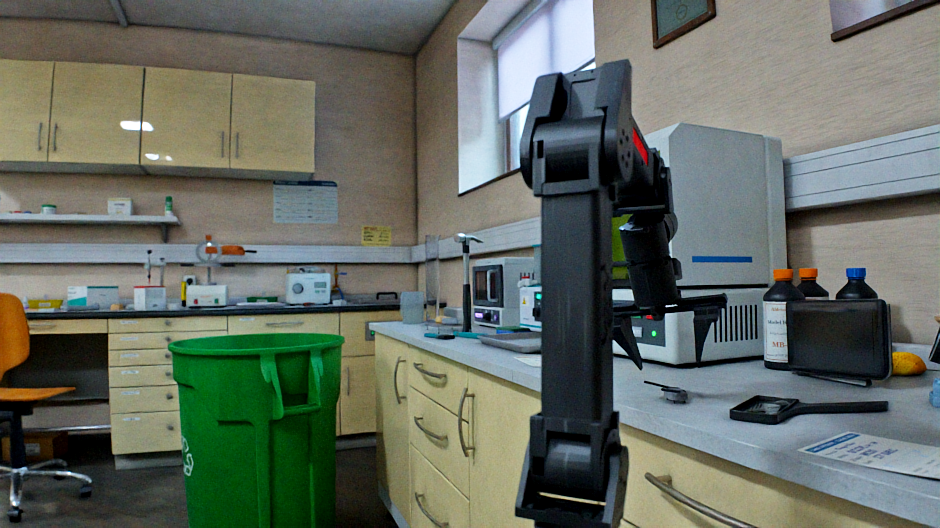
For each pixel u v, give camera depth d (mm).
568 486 436
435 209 3655
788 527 521
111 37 3312
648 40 1683
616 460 431
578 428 433
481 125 3306
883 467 448
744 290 1096
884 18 997
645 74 1700
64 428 2943
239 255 3453
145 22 3354
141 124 3117
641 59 1716
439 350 1464
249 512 1763
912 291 977
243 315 3004
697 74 1496
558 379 448
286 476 1817
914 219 973
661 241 694
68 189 3202
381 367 2221
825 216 1150
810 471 479
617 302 1175
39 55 3142
